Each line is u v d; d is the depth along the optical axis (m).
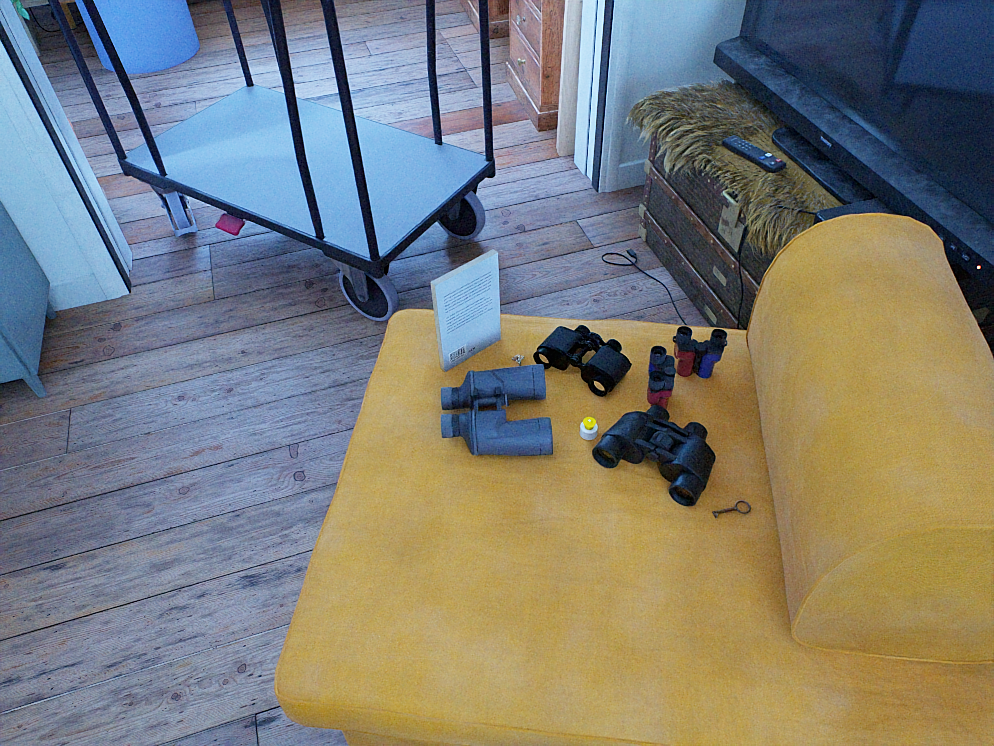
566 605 1.121
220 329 2.220
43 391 2.046
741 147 1.880
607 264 2.372
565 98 2.635
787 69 1.952
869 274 1.107
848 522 0.901
